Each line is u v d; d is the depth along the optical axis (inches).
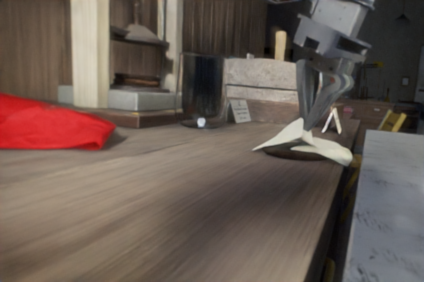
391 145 19.46
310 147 17.14
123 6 35.91
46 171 10.65
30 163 11.40
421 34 376.05
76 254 5.92
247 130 25.50
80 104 23.33
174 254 6.21
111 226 7.14
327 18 14.92
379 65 388.47
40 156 12.45
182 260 6.02
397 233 6.55
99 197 8.78
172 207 8.52
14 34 25.42
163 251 6.28
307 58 15.03
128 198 8.89
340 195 14.79
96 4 22.13
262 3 78.48
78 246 6.20
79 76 23.04
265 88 38.50
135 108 23.73
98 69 22.88
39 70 27.64
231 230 7.46
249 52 73.84
